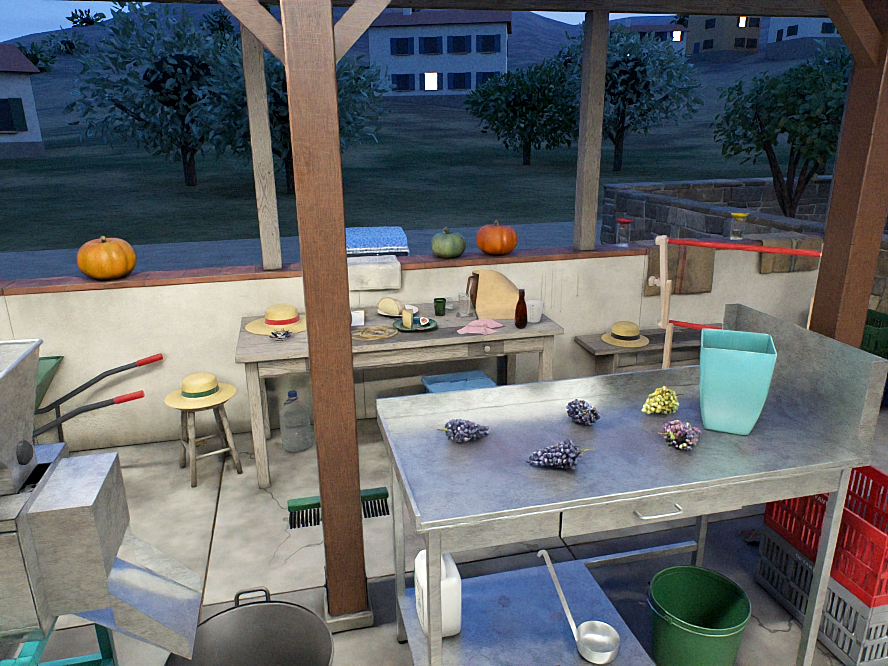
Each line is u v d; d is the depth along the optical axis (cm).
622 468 179.6
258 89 350.2
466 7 363.8
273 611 214.7
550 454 176.9
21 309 352.0
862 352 181.1
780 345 211.5
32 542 151.8
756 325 221.7
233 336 382.6
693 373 234.8
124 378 375.5
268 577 271.7
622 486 170.7
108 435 383.3
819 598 196.5
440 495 167.9
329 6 179.8
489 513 157.0
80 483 162.1
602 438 196.9
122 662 229.5
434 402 214.6
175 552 288.8
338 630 240.6
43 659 231.4
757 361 185.8
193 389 333.8
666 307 366.2
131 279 362.1
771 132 655.2
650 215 728.6
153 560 189.2
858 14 220.2
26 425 163.0
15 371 159.3
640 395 227.4
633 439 195.9
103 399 376.3
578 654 202.6
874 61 226.9
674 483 171.8
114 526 168.8
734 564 275.1
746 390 189.8
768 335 200.5
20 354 174.1
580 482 173.0
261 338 337.9
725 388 191.8
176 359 379.0
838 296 251.6
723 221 608.2
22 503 150.0
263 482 337.7
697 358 440.2
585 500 162.2
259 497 330.7
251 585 267.1
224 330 380.3
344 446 220.9
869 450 181.3
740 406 192.5
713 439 195.1
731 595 224.2
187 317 373.3
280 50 183.4
